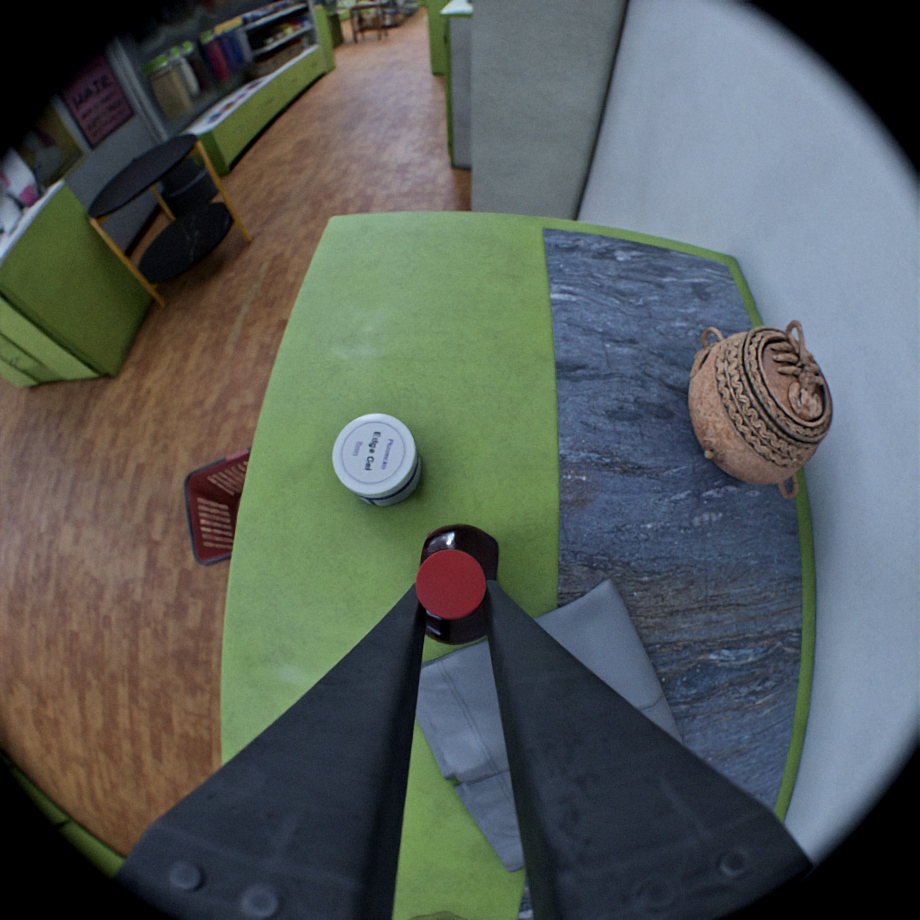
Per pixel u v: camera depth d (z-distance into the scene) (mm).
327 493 296
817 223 228
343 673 73
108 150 1195
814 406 195
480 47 635
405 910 173
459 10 952
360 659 79
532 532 283
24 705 859
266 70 1936
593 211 1015
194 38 1133
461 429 311
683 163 466
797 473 290
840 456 242
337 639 259
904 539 157
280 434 313
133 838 712
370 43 3377
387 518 289
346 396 323
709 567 266
